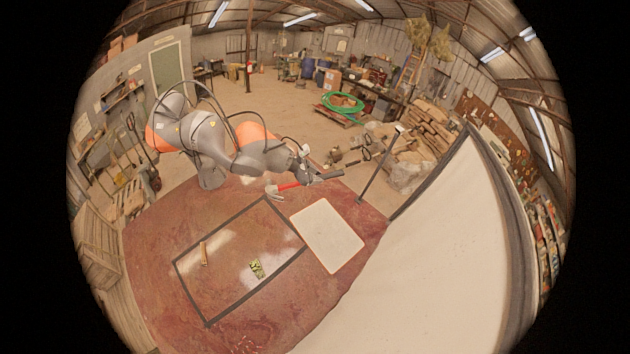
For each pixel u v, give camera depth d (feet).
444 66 12.339
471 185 0.882
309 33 21.991
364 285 1.753
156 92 6.238
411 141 7.297
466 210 0.808
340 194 3.543
